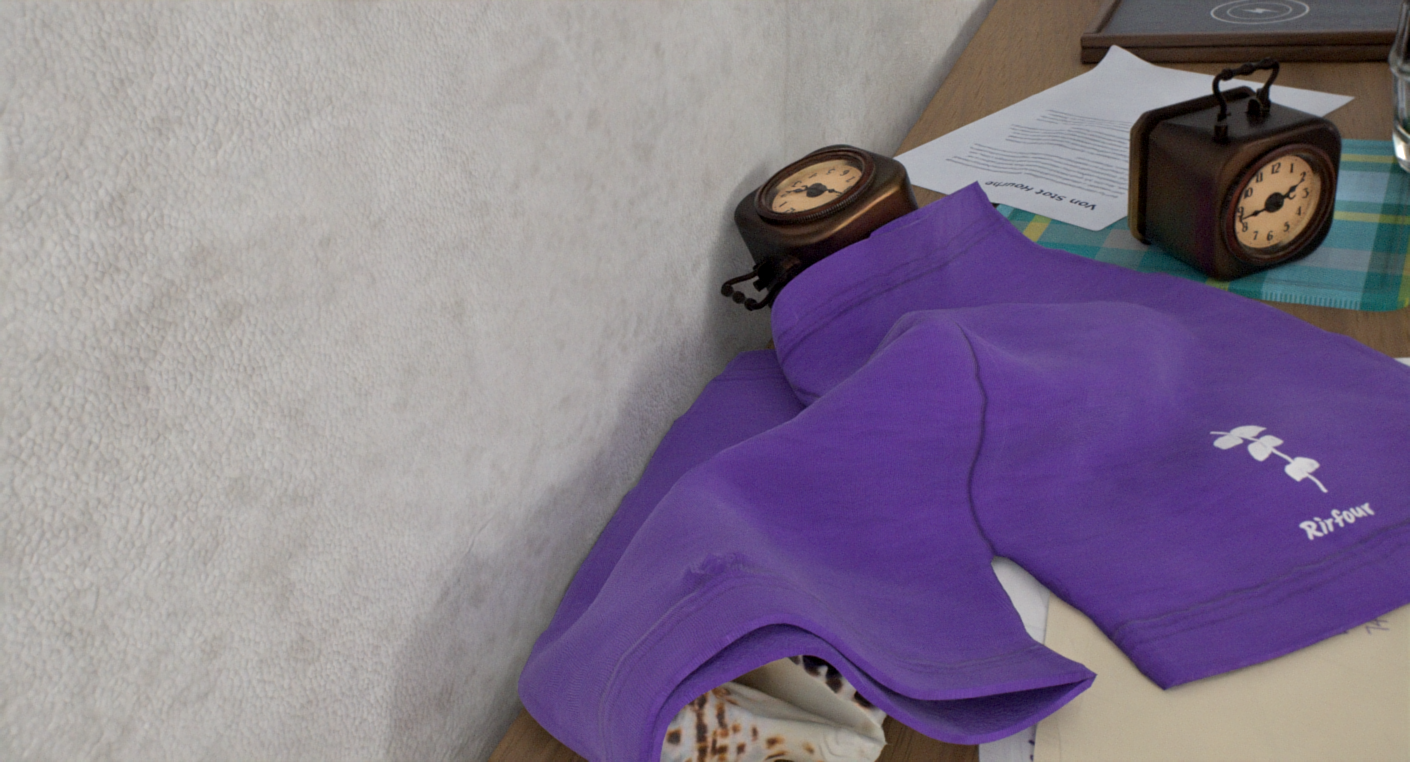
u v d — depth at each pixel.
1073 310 0.402
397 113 0.281
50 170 0.199
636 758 0.246
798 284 0.433
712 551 0.283
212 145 0.230
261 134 0.242
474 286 0.315
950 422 0.341
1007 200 0.555
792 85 0.531
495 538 0.332
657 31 0.404
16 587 0.198
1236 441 0.356
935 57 0.780
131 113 0.213
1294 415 0.368
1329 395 0.379
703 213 0.450
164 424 0.224
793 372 0.419
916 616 0.315
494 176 0.320
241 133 0.237
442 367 0.304
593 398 0.379
